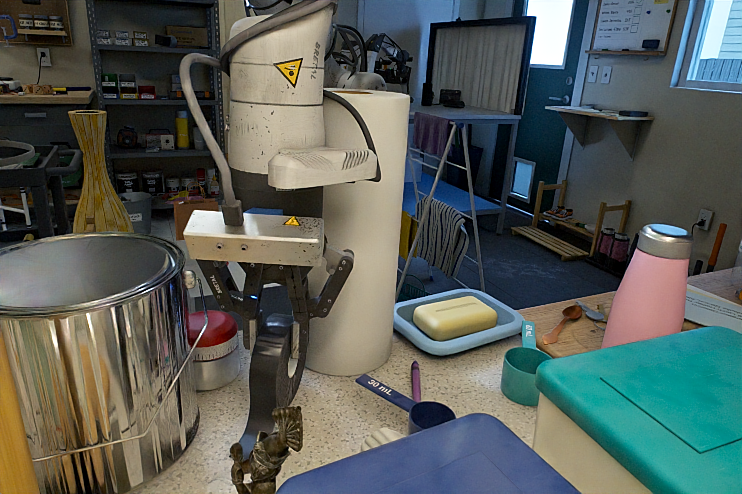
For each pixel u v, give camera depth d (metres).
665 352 0.330
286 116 0.359
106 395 0.337
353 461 0.247
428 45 4.588
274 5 0.674
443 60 4.372
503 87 3.684
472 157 4.832
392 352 0.569
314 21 0.350
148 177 3.792
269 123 0.358
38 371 0.315
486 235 3.835
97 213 2.447
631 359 0.320
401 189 0.490
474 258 3.369
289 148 0.365
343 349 0.509
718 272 0.855
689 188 3.095
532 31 3.337
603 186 3.676
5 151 1.894
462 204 3.772
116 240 0.428
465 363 0.556
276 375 0.426
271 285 1.986
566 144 3.937
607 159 3.621
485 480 0.238
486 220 4.187
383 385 0.461
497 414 0.477
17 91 3.218
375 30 4.339
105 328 0.323
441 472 0.241
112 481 0.359
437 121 2.208
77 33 3.473
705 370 0.309
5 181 1.566
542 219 3.951
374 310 0.506
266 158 0.365
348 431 0.445
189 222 0.334
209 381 0.482
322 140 0.389
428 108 3.651
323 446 0.426
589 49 3.651
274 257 0.339
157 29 3.664
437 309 0.605
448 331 0.578
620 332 0.501
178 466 0.397
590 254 3.483
